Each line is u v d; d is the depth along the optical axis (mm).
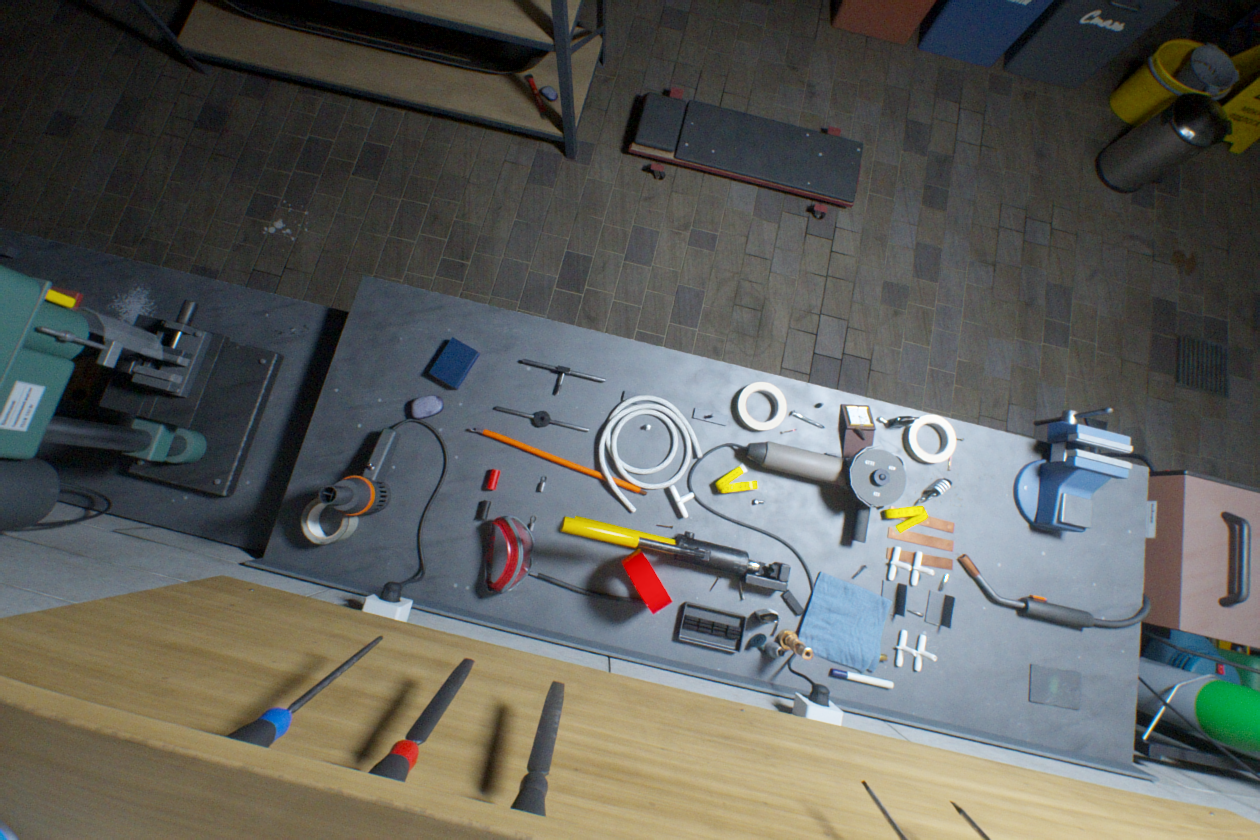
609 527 1063
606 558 1199
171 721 454
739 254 2308
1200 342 2345
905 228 2372
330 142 2311
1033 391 2261
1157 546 1381
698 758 641
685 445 1255
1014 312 2325
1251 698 1162
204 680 536
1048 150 2489
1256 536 1334
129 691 483
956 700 1179
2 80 2290
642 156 2371
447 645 828
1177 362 2333
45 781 209
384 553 1177
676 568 1203
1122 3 2131
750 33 2524
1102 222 2432
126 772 212
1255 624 1292
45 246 1347
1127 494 1287
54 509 1172
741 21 2534
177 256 2182
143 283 1342
